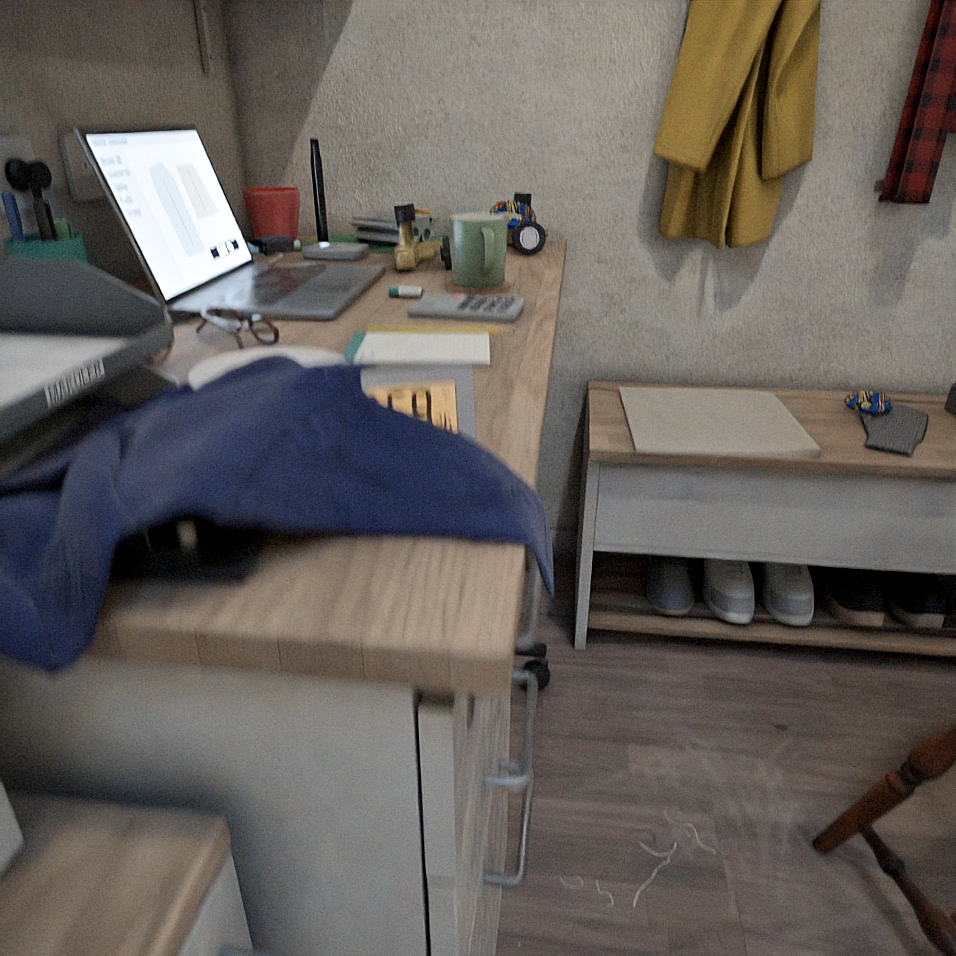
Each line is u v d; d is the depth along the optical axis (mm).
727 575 1493
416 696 389
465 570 408
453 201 1487
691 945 961
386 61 1392
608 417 1405
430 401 456
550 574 467
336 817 425
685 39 1250
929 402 1480
